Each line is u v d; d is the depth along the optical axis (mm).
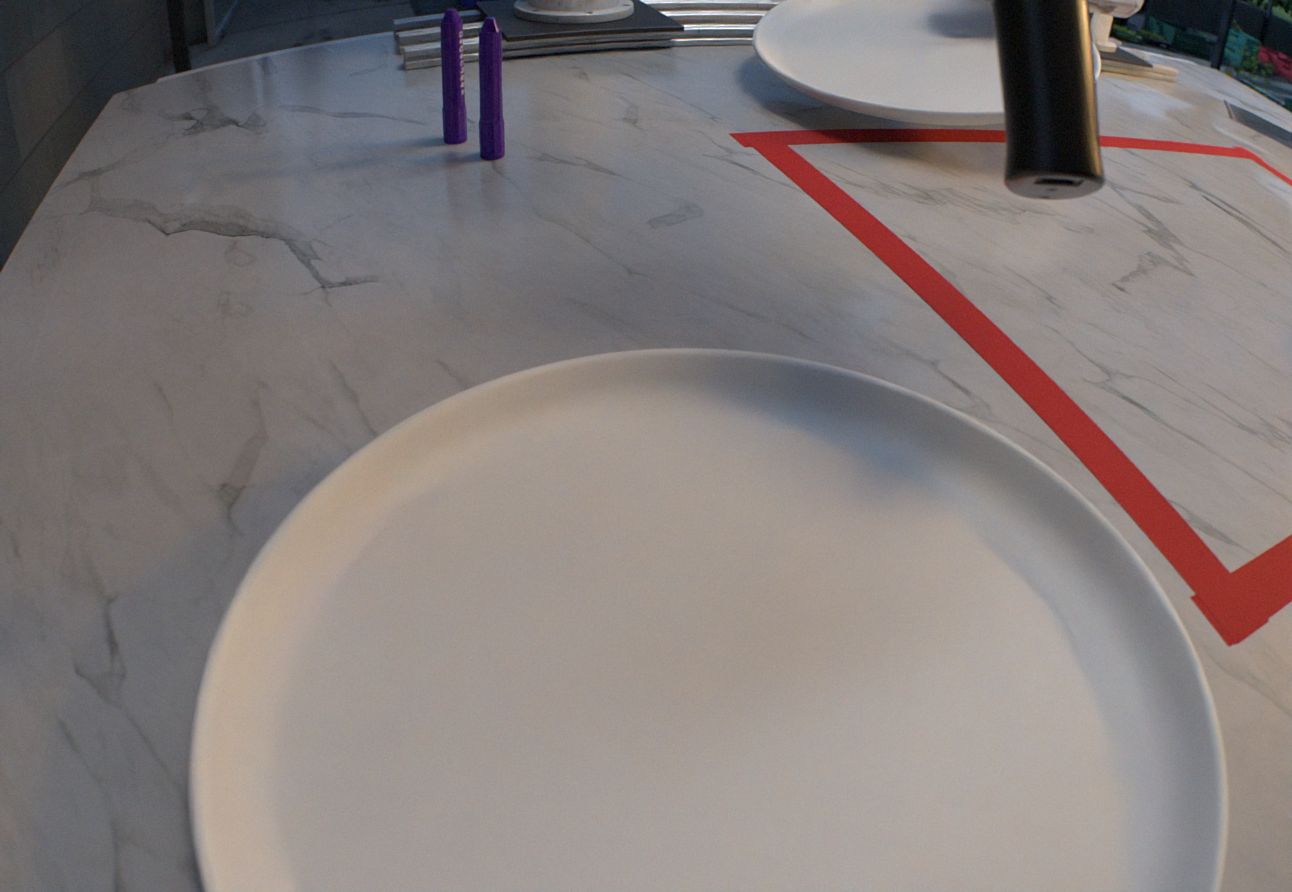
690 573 279
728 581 278
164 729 224
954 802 218
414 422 304
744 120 634
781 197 527
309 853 193
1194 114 915
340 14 3923
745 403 345
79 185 533
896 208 531
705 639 260
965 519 305
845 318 423
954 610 272
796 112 661
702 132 607
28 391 342
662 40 787
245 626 234
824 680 250
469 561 276
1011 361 406
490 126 531
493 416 322
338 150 561
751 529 296
